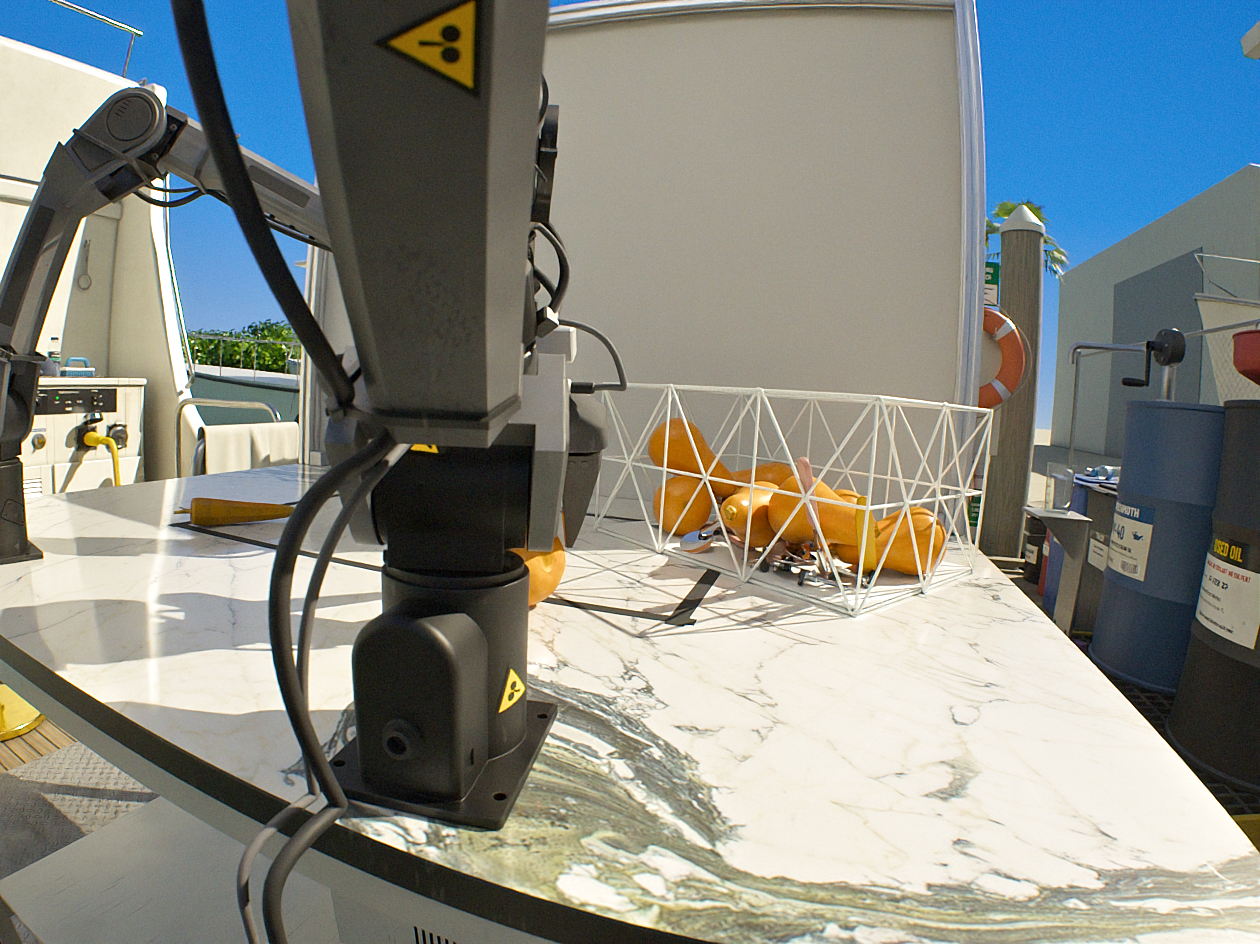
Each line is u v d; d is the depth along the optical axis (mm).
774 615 487
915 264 851
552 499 237
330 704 299
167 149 455
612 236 982
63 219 419
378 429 218
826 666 389
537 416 223
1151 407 1625
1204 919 140
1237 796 970
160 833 764
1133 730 284
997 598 540
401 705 223
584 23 953
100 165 409
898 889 188
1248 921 130
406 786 227
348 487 223
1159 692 1536
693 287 951
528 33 101
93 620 348
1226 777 1026
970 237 798
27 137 2280
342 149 112
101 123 402
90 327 2866
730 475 747
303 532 178
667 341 970
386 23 92
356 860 209
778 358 923
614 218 978
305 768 202
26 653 286
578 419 404
